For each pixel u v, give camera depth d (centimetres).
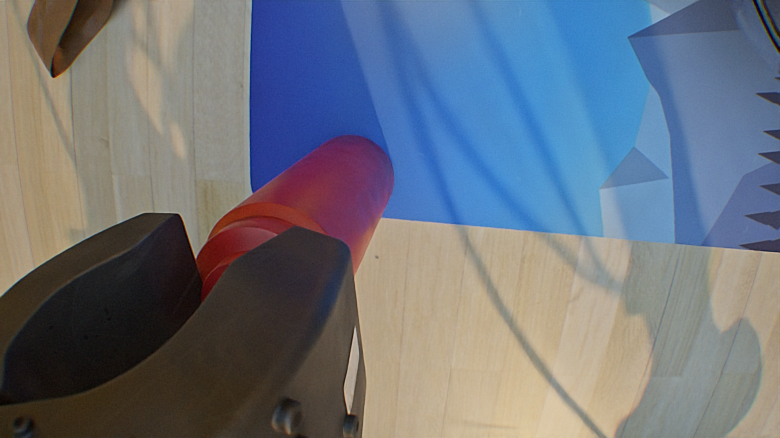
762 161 28.5
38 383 9.0
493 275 33.6
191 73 31.6
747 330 32.6
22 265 38.9
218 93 31.8
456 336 35.4
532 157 30.6
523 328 34.6
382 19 29.1
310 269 11.2
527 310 34.1
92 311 10.9
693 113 28.3
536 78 29.1
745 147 28.4
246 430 7.2
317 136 31.8
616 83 28.5
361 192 22.8
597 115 29.3
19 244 38.2
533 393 36.2
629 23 27.2
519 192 31.4
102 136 33.8
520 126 30.1
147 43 31.2
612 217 31.1
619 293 32.9
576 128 29.7
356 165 25.0
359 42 29.6
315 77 30.6
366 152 28.1
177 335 8.7
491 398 36.8
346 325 11.9
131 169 34.3
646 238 31.3
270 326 9.1
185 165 33.7
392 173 31.0
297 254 11.8
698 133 28.7
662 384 34.9
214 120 32.5
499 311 34.4
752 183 29.0
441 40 29.1
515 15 28.1
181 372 7.9
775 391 34.1
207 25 30.5
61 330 10.0
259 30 30.0
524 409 36.8
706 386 34.5
